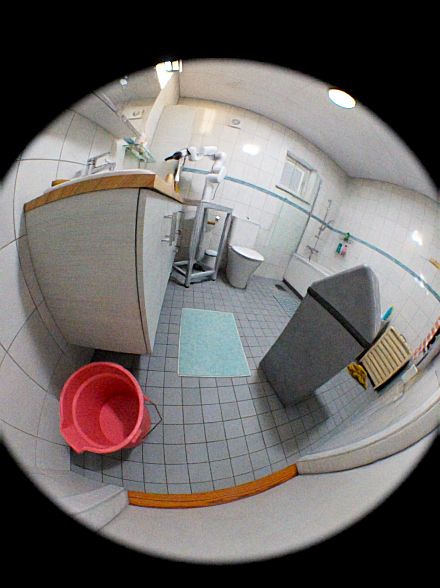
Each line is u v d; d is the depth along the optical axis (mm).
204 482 350
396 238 782
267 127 827
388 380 873
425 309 482
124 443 247
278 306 1684
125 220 245
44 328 294
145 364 761
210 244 1907
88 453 277
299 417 669
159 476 330
